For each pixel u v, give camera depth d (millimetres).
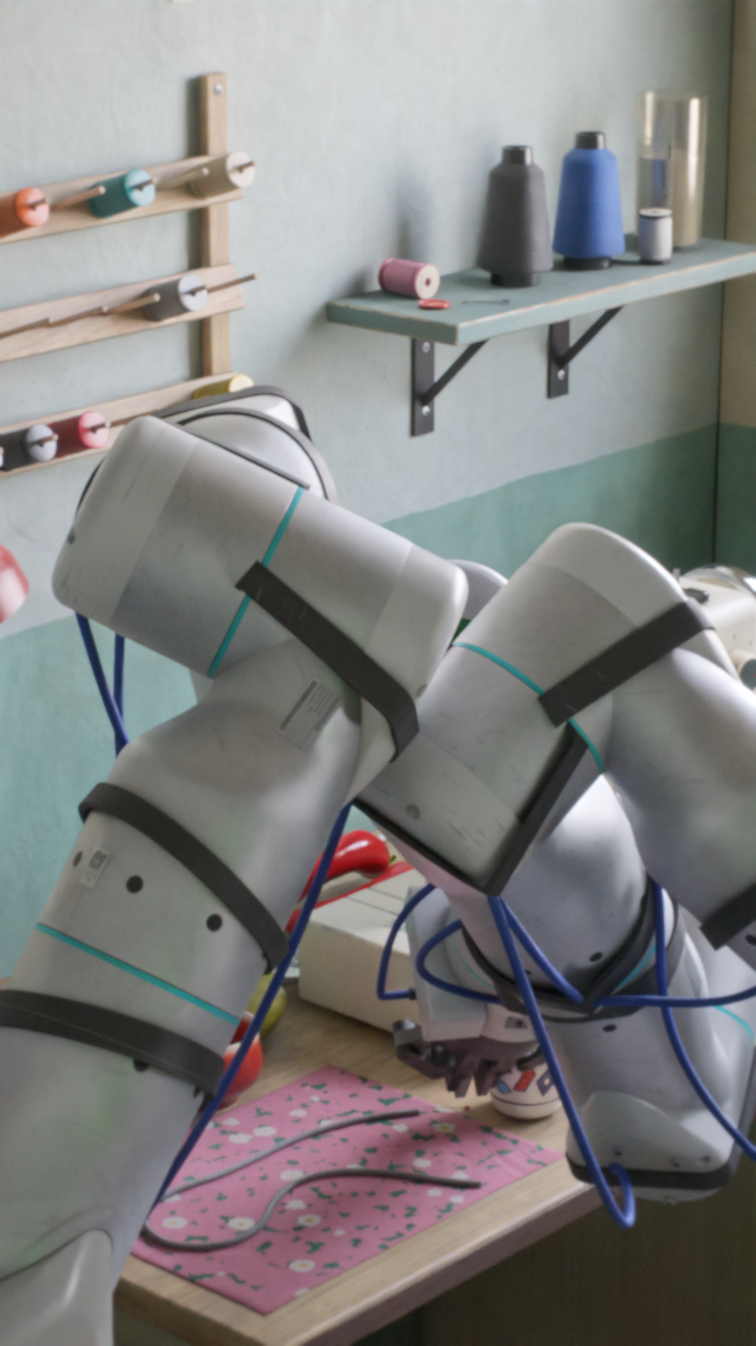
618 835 1753
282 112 2609
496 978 1810
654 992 1826
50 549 2521
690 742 1648
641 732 1653
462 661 1656
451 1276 2149
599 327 2889
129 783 1519
